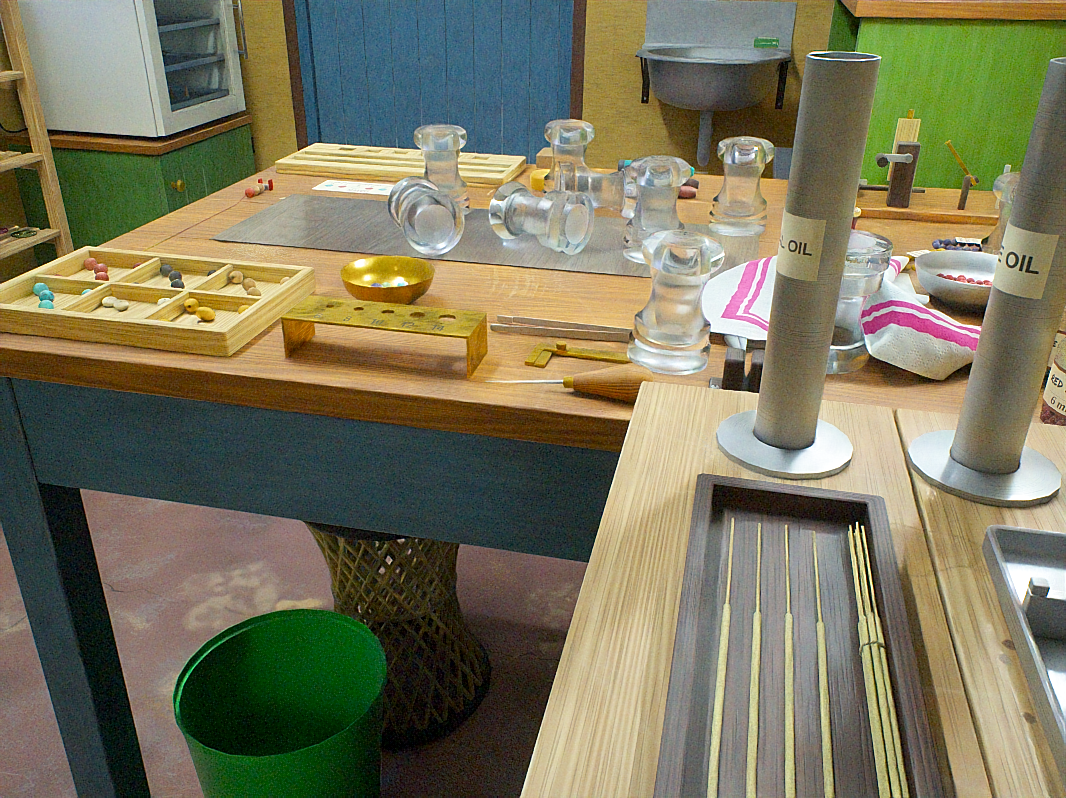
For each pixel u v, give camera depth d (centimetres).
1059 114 40.2
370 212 110.0
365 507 75.9
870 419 54.0
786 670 34.4
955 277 86.9
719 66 246.5
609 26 279.3
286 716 130.0
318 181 123.8
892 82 124.9
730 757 31.1
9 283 80.8
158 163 263.1
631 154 294.1
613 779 30.9
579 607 38.7
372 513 76.0
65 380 74.4
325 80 308.1
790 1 265.6
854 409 55.1
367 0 293.8
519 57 290.7
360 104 308.9
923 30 121.5
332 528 124.2
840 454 49.4
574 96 290.4
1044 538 41.6
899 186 109.1
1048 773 31.5
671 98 256.6
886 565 38.6
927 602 39.3
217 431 76.0
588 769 31.3
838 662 35.2
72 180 271.7
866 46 123.8
